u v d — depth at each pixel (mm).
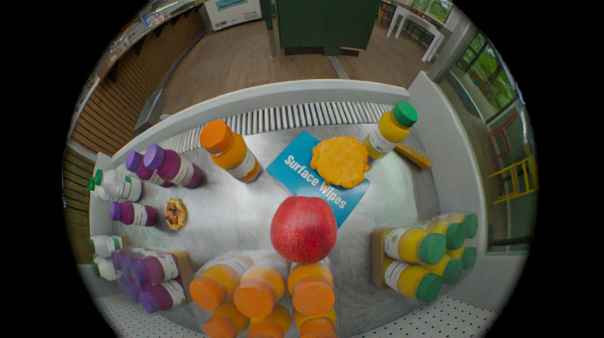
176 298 157
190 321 198
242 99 285
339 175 193
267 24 625
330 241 142
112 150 488
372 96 315
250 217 270
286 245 135
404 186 283
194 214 269
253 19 1341
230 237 260
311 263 144
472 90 1313
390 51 1159
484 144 885
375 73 981
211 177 287
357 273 244
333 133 310
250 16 1277
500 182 742
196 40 1341
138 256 144
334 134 309
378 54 1097
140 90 671
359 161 191
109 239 150
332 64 988
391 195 279
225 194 279
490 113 1224
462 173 190
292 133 309
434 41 739
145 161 146
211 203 275
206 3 640
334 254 254
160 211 267
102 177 125
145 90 748
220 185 283
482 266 100
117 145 543
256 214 271
